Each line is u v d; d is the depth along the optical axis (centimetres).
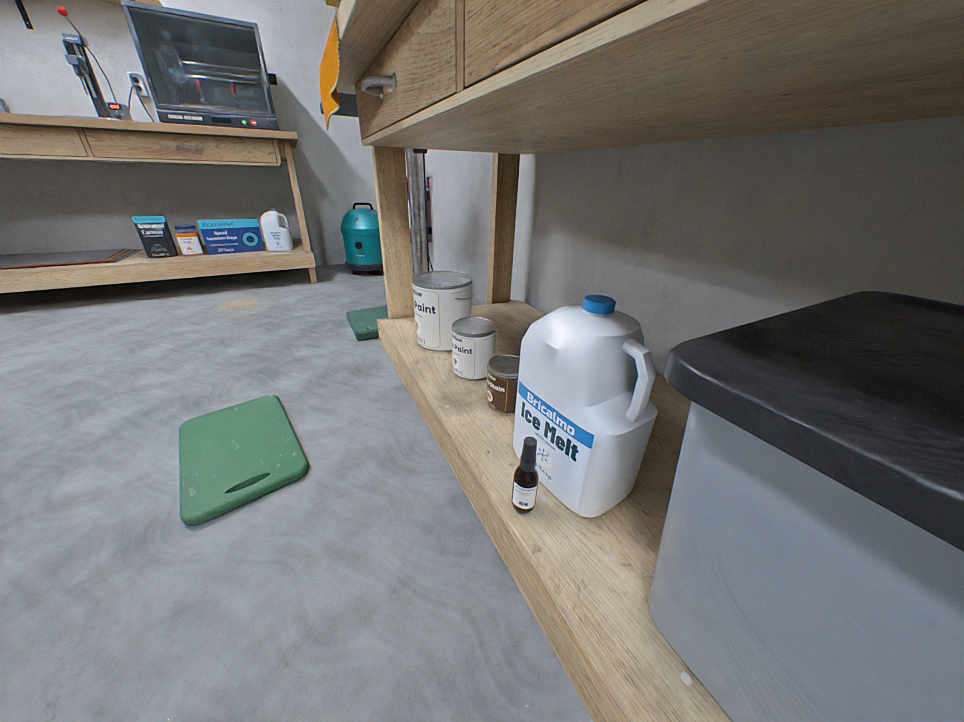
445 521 71.3
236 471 78.9
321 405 106.8
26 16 169.1
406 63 50.2
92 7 177.0
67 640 52.1
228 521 70.5
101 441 90.9
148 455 86.6
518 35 27.5
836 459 17.3
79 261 178.6
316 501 75.1
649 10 18.0
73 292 203.9
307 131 237.5
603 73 26.3
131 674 48.7
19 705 45.7
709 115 41.6
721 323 72.6
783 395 20.4
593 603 38.5
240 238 207.8
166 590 58.6
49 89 181.3
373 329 150.4
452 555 64.8
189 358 132.8
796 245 59.2
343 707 46.0
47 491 76.4
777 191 60.2
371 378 121.7
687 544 29.6
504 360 69.9
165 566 62.2
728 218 67.8
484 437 63.0
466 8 33.4
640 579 40.9
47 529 68.3
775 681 25.3
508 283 131.3
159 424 97.5
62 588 58.6
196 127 166.2
